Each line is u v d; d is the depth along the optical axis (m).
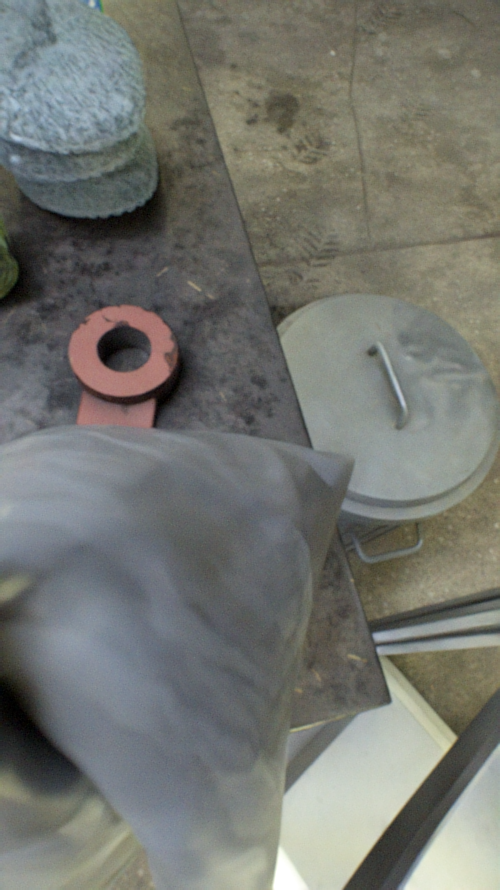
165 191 0.365
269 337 0.328
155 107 0.396
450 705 1.055
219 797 0.110
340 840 0.737
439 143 1.704
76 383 0.301
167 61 0.418
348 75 1.789
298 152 1.618
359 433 0.720
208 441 0.137
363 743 0.786
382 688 0.256
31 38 0.286
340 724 0.824
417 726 0.803
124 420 0.282
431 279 1.478
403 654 1.084
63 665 0.082
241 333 0.327
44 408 0.294
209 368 0.315
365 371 0.759
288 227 1.496
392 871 0.281
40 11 0.292
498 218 1.600
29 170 0.305
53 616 0.079
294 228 1.497
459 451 0.726
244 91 1.702
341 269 1.458
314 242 1.485
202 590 0.107
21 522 0.075
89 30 0.290
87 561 0.081
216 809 0.109
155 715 0.093
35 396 0.296
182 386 0.308
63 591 0.079
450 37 1.919
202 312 0.329
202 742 0.104
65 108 0.274
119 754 0.089
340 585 0.273
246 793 0.121
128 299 0.327
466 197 1.620
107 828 0.127
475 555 1.181
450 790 0.298
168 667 0.095
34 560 0.073
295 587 0.163
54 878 0.132
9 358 0.303
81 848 0.124
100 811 0.117
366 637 0.265
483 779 0.290
